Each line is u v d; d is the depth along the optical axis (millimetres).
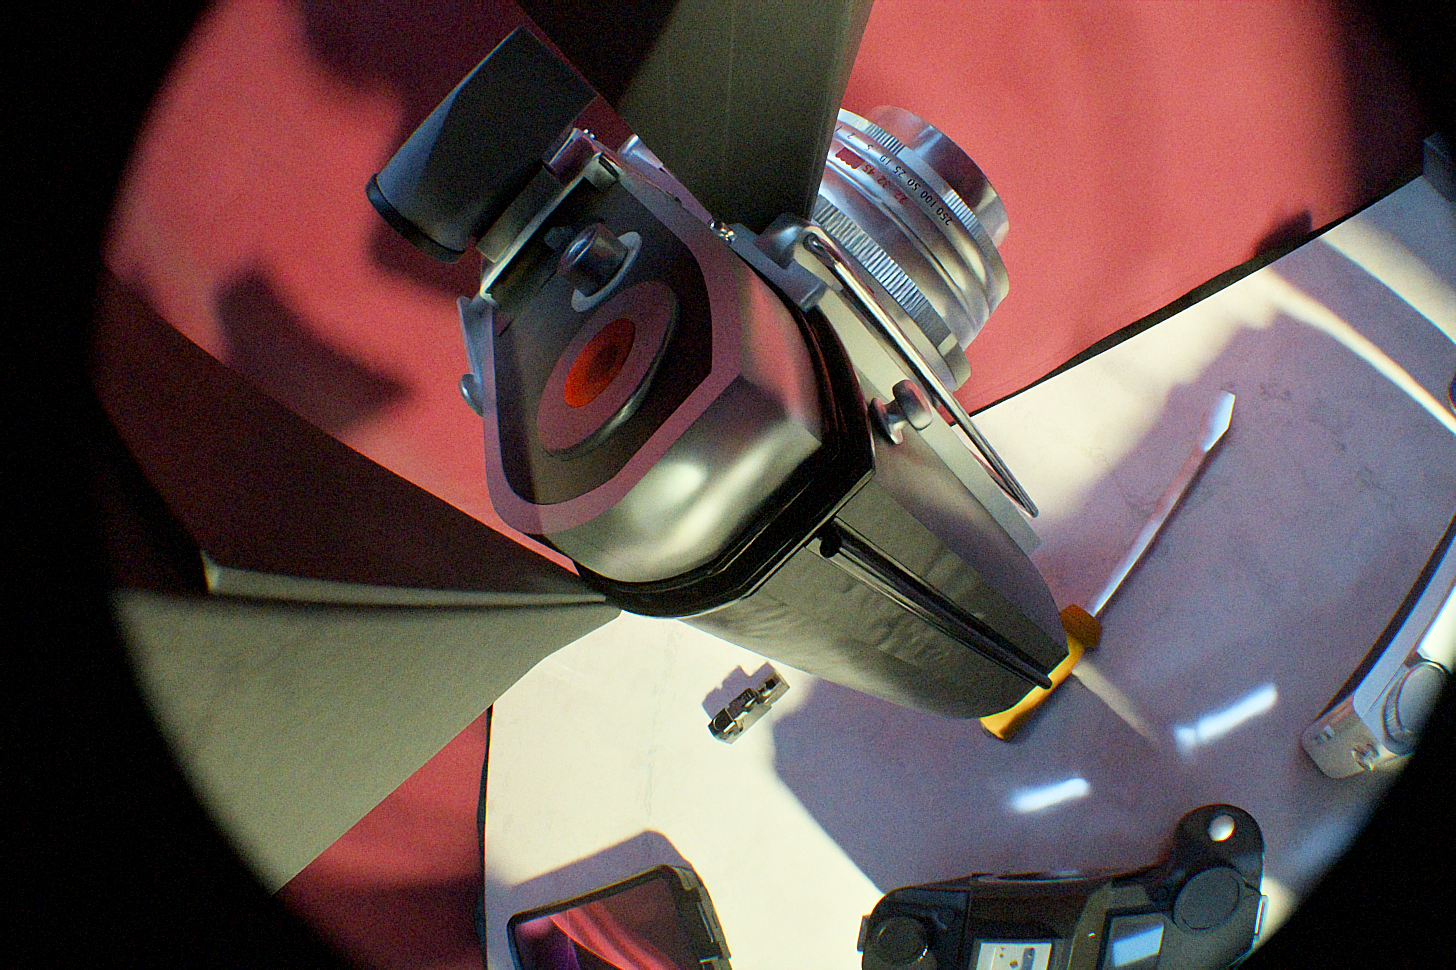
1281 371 283
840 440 57
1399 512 199
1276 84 240
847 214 113
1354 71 218
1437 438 196
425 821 356
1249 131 266
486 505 426
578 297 79
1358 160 263
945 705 100
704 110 74
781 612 64
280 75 196
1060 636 105
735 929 264
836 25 56
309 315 297
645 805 345
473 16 211
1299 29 211
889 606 71
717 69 67
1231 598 241
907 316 112
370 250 281
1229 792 188
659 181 126
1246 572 243
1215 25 225
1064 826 224
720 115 74
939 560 71
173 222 226
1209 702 220
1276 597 226
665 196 80
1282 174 282
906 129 123
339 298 298
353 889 266
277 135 220
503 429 73
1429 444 199
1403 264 250
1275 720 194
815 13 56
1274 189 291
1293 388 273
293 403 351
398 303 309
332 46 194
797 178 79
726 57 65
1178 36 234
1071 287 339
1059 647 103
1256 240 320
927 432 91
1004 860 228
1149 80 253
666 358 57
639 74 72
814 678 346
